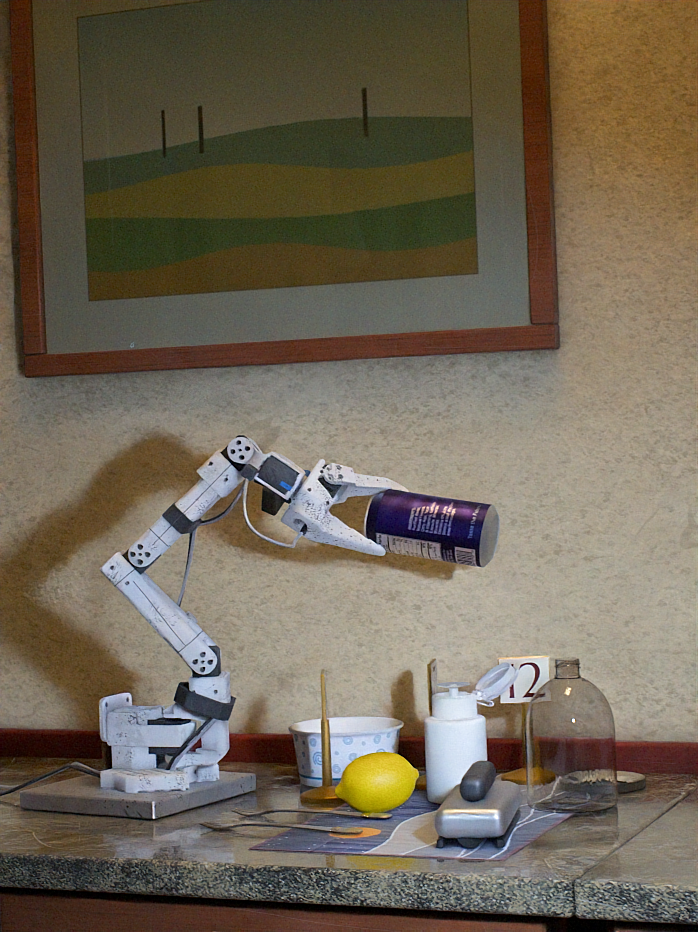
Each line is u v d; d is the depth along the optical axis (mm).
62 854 1733
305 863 1657
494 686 1902
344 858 1671
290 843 1737
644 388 2028
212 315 2195
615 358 2039
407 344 2101
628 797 1894
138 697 2254
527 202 2048
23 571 2305
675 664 2025
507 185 2065
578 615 2061
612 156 2034
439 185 2093
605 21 2032
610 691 2051
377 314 2123
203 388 2213
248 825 1804
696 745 2004
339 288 2138
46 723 2300
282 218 2161
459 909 1592
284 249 2161
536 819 1800
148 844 1762
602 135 2037
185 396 2222
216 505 2211
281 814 1878
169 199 2211
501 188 2068
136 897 1717
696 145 2001
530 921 1585
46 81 2264
